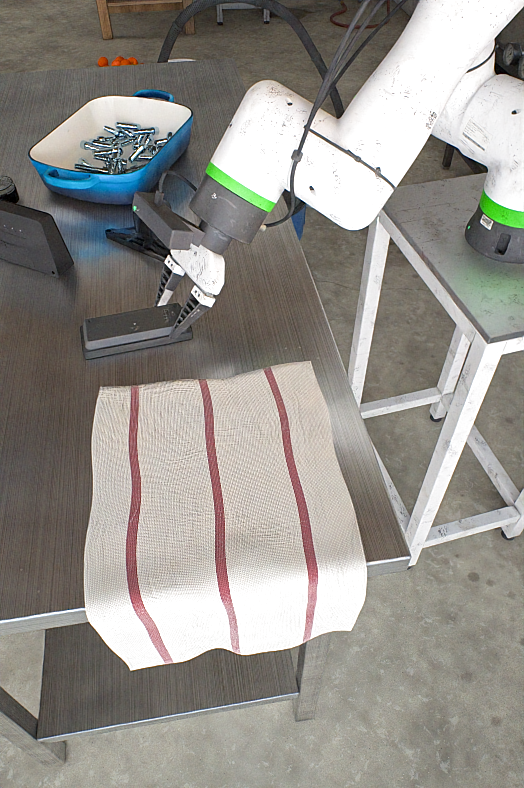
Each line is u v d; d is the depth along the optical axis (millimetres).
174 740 1299
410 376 2016
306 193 746
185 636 704
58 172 1087
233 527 678
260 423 780
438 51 666
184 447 755
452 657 1410
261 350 872
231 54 3990
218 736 1304
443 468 1206
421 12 673
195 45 4106
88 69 1588
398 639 1439
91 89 1500
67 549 663
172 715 1132
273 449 752
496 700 1348
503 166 977
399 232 1164
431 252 1086
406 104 679
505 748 1285
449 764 1266
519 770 1257
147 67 1594
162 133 1307
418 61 670
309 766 1265
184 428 775
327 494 707
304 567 644
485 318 965
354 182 705
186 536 672
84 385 828
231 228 790
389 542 666
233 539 666
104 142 1241
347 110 715
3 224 953
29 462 742
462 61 679
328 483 717
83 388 824
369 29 4295
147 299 951
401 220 1156
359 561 647
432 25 663
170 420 784
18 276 993
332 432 770
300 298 950
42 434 771
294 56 3958
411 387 1983
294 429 773
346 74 3749
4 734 1048
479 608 1488
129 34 4261
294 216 2252
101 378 837
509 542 1606
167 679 1175
